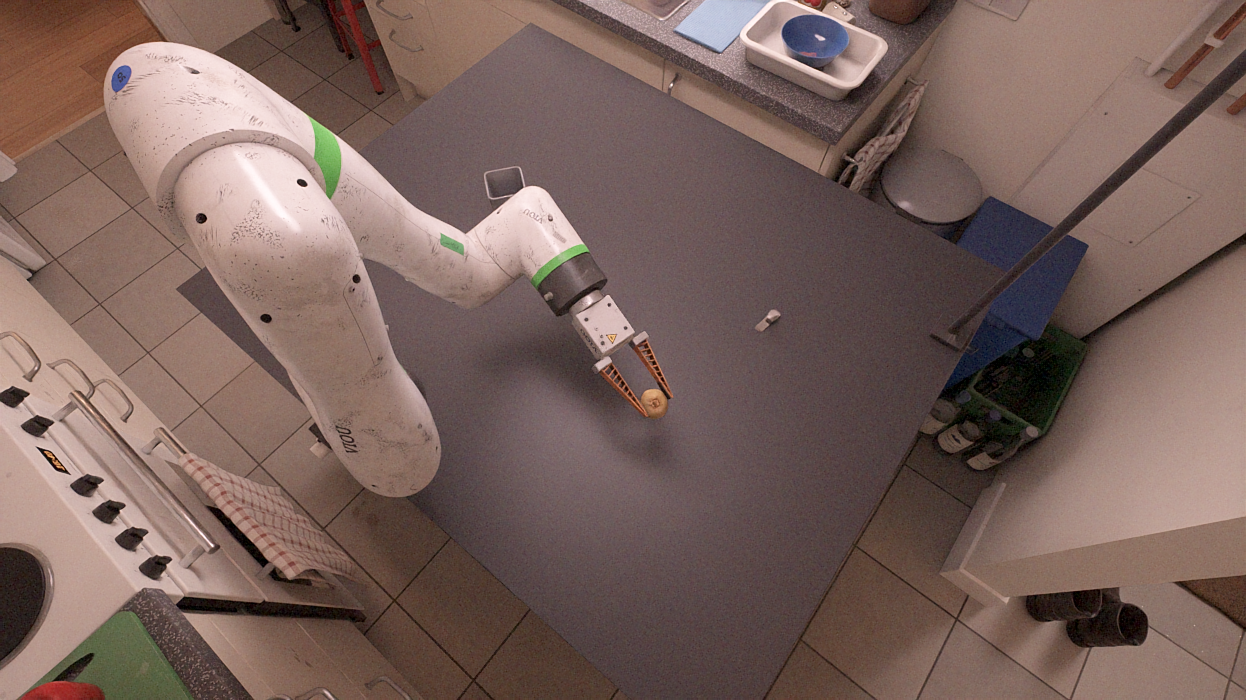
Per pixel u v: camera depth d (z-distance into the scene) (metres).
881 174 1.628
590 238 1.182
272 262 0.392
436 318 1.099
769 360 1.057
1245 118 1.210
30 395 1.106
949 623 1.625
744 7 1.402
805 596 0.879
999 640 1.606
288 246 0.393
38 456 0.944
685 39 1.356
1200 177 1.300
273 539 1.220
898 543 1.722
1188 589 1.660
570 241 0.844
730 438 0.991
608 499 0.945
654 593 0.882
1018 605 1.646
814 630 1.618
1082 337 1.903
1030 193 1.570
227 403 1.929
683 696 0.821
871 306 1.108
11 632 0.801
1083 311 1.723
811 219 1.203
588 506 0.940
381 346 0.546
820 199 1.227
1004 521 1.562
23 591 0.824
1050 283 1.451
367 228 0.639
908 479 1.808
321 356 0.486
